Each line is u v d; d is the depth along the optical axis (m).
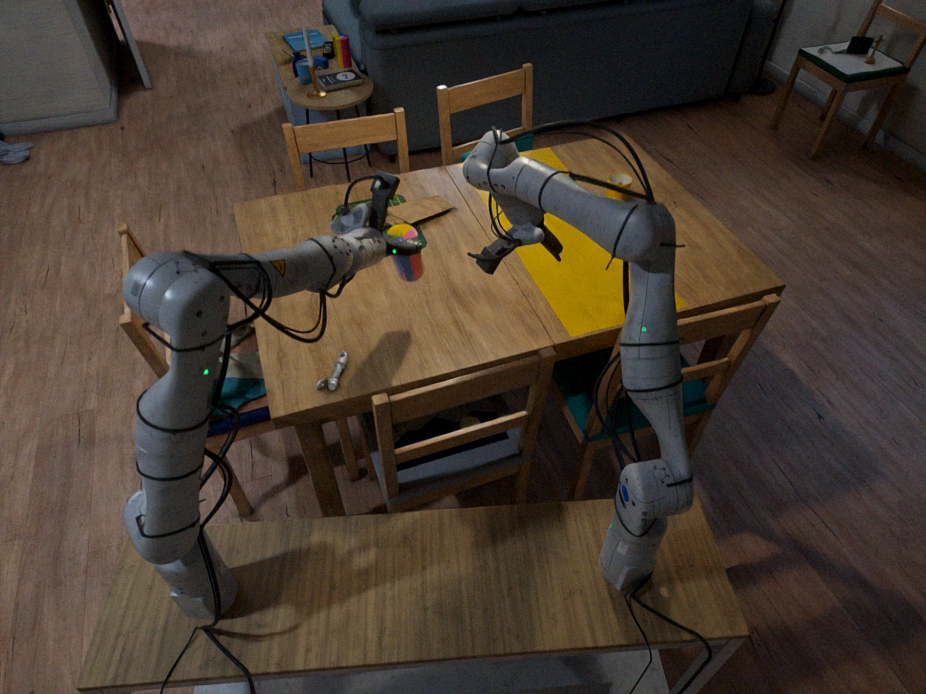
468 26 3.196
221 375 0.876
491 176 1.091
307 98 3.004
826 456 2.249
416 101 3.348
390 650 1.141
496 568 1.247
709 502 2.120
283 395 1.463
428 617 1.181
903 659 1.785
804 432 2.320
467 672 1.521
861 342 2.637
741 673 1.756
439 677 1.513
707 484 2.168
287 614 1.184
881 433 2.319
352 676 1.514
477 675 1.516
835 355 2.586
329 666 1.122
